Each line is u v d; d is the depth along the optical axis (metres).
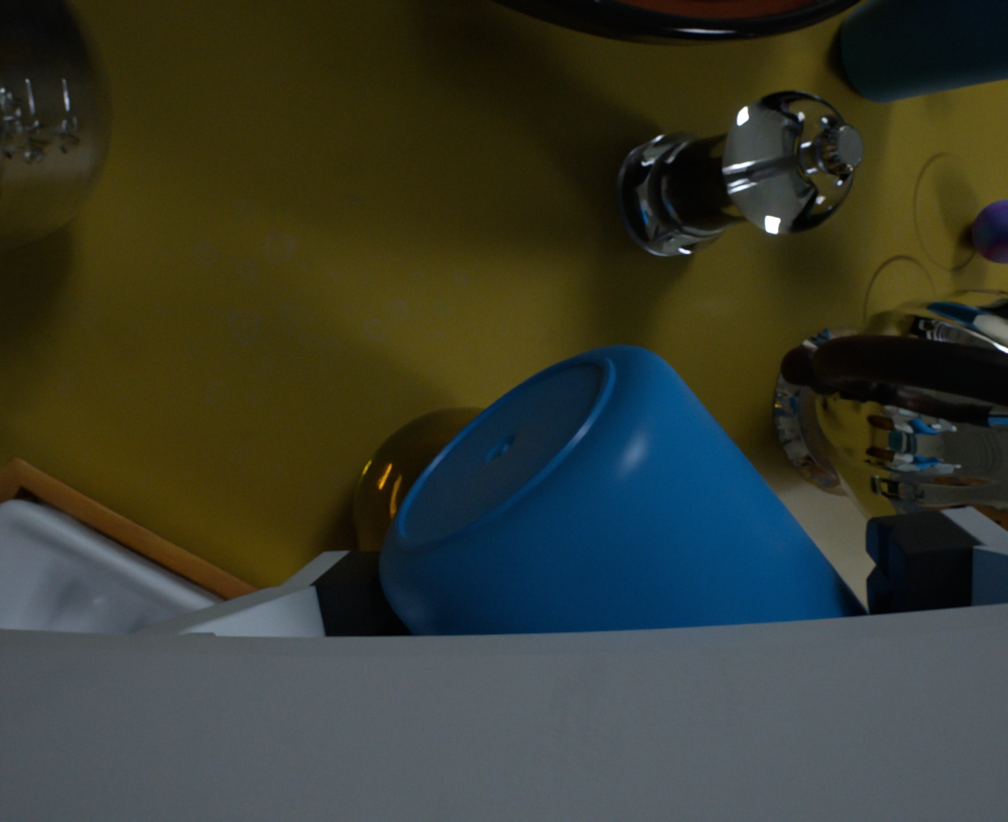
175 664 0.054
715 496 0.076
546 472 0.074
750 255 0.304
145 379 0.214
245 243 0.222
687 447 0.077
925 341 0.180
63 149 0.151
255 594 0.092
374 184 0.236
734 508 0.078
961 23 0.246
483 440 0.100
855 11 0.300
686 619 0.073
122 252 0.207
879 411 0.238
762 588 0.077
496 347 0.261
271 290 0.227
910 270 0.347
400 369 0.248
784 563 0.080
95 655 0.056
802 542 0.086
